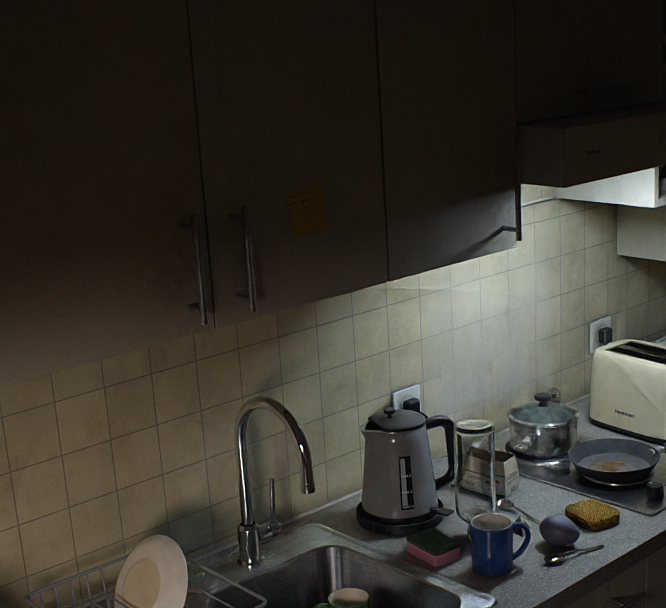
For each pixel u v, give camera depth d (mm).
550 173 2217
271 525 2274
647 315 3215
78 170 1635
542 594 2083
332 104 1927
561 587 2103
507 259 2769
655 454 2571
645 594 2360
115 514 2144
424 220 2121
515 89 2232
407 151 2062
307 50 1872
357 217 2009
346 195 1983
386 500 2346
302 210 1921
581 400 3058
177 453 2216
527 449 2662
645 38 2481
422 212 2114
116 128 1664
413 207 2096
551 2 2254
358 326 2478
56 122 1599
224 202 1815
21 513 2011
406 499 2340
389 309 2532
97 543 2129
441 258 2169
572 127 2187
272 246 1895
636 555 2244
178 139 1738
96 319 1698
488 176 2217
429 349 2640
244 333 2275
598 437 2782
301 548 2313
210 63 1752
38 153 1589
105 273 1694
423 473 2351
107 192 1673
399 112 2032
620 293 3109
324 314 2407
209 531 2302
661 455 2652
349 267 2017
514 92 2226
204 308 1771
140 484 2171
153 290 1755
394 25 1989
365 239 2031
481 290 2725
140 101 1683
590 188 2765
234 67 1783
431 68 2066
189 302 1804
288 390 2377
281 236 1904
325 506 2501
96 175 1656
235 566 2253
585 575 2141
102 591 2154
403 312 2563
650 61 2507
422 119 2073
